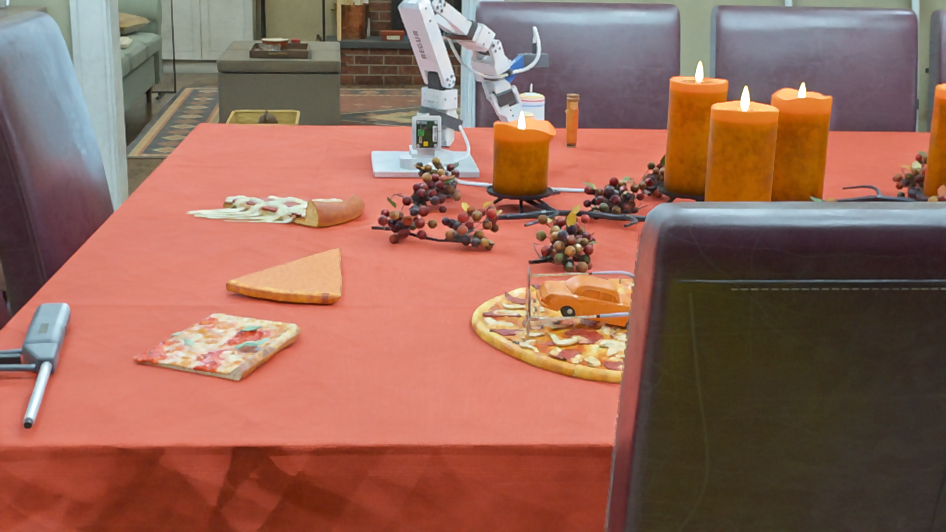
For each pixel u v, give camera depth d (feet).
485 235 5.132
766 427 2.546
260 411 3.273
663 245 2.345
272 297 4.180
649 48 8.059
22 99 5.605
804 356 2.469
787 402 2.520
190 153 6.702
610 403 3.379
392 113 24.425
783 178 5.318
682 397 2.498
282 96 20.935
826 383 2.504
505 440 3.116
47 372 3.398
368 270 4.592
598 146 7.190
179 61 29.887
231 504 3.099
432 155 6.269
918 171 5.920
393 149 6.967
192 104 25.027
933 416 2.562
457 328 3.968
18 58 5.701
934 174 5.393
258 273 4.350
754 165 4.640
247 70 20.752
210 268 4.575
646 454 2.565
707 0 12.828
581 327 3.938
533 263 4.608
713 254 2.344
